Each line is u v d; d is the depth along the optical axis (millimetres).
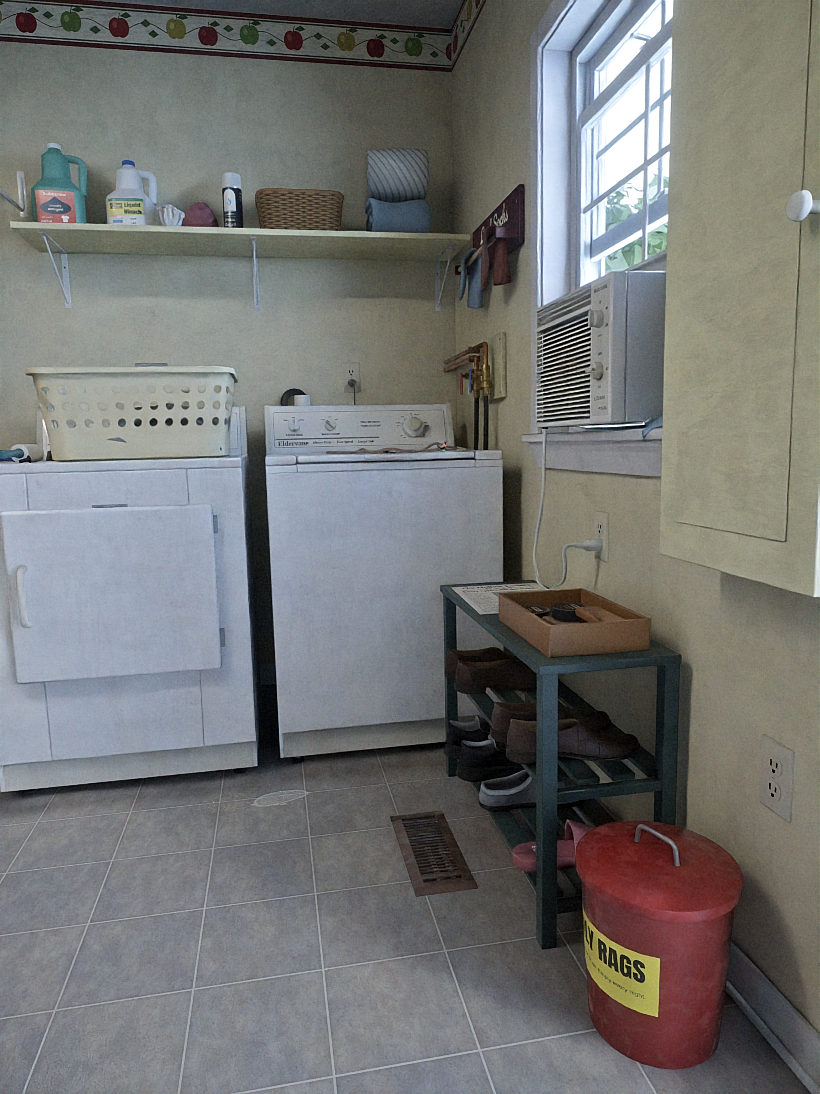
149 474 1906
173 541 1912
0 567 1869
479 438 2599
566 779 1704
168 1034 1174
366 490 2056
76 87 2507
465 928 1412
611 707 1659
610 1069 1089
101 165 2552
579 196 1885
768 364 912
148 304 2638
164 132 2575
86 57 2500
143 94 2547
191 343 2682
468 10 2479
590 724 1527
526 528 2160
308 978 1290
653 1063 1090
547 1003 1219
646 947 1058
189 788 2020
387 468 2059
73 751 1963
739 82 940
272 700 2702
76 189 2389
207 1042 1156
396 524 2085
